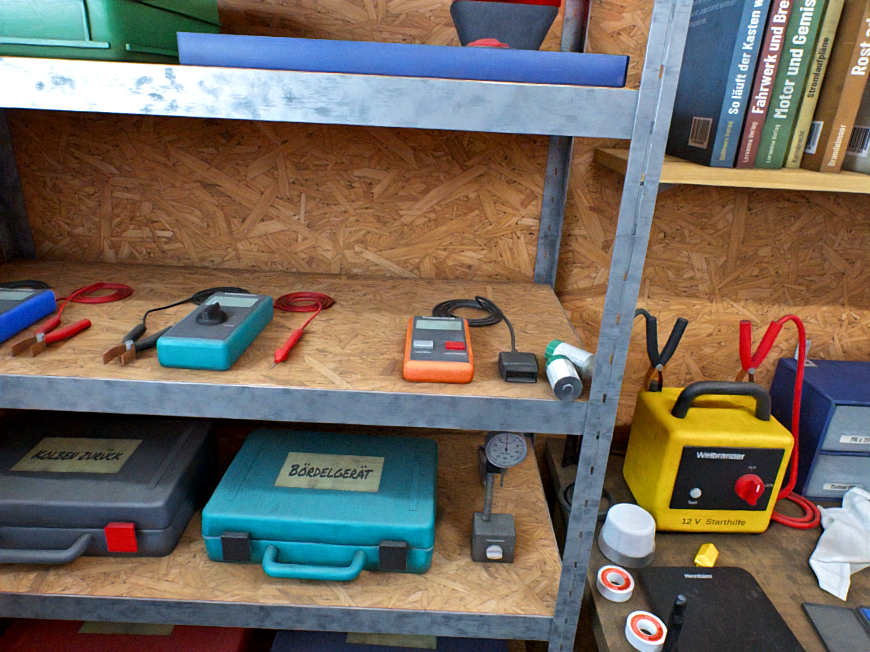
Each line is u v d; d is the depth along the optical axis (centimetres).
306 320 85.7
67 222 105.2
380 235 105.6
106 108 55.7
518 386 69.6
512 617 79.5
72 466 88.8
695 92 83.7
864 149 80.1
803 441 105.2
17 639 99.3
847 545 93.3
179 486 87.5
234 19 92.8
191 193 103.1
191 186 102.6
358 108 55.5
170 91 55.1
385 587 82.7
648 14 92.1
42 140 99.9
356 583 83.1
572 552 74.9
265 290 97.1
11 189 102.8
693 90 84.4
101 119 98.6
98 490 84.1
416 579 84.3
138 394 67.2
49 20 55.5
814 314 110.6
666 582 83.8
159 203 103.8
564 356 70.6
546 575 86.2
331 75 54.4
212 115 55.8
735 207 103.2
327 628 80.6
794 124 80.5
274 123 98.6
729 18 74.7
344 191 102.7
